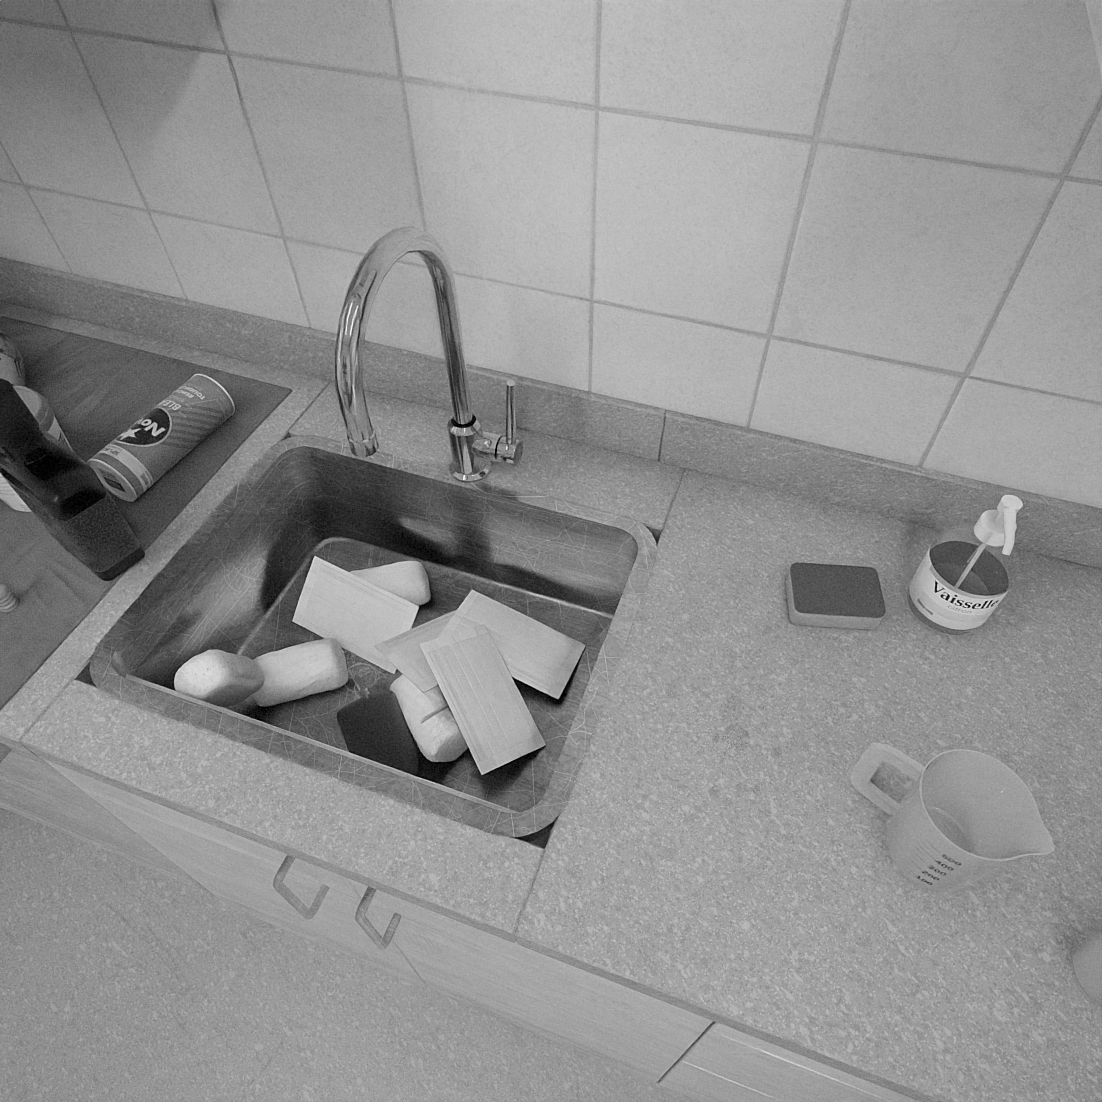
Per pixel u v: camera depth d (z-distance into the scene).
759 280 0.779
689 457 0.973
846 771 0.734
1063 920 0.652
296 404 1.066
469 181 0.804
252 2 0.741
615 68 0.677
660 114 0.693
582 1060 1.342
